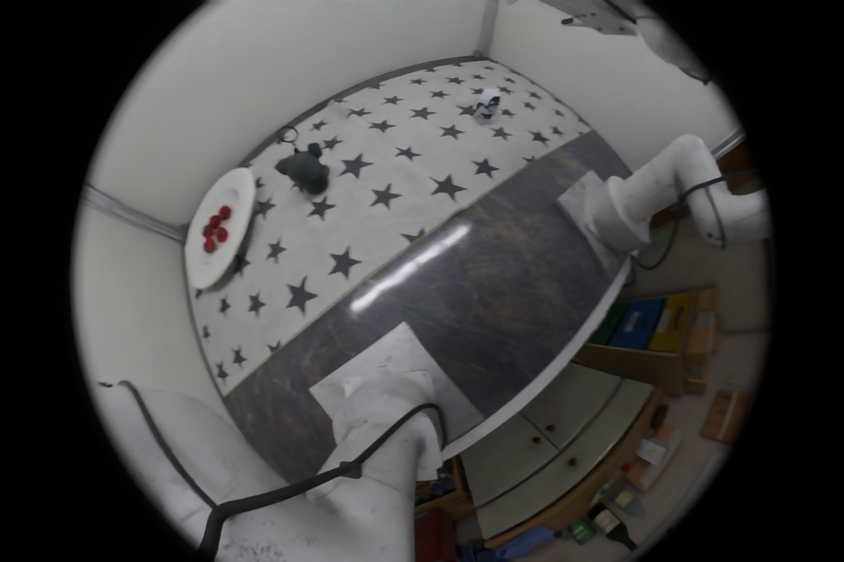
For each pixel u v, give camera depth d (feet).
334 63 0.932
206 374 0.821
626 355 1.879
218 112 0.596
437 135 1.114
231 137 0.880
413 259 0.979
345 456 0.335
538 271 0.967
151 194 0.456
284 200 1.048
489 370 0.890
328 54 0.813
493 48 1.251
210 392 0.761
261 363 0.883
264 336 0.910
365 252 0.983
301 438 0.811
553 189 1.054
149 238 0.574
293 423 0.827
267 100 0.863
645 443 0.673
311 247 0.991
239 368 0.870
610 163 1.133
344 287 0.955
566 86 1.080
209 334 0.900
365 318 0.934
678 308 1.252
